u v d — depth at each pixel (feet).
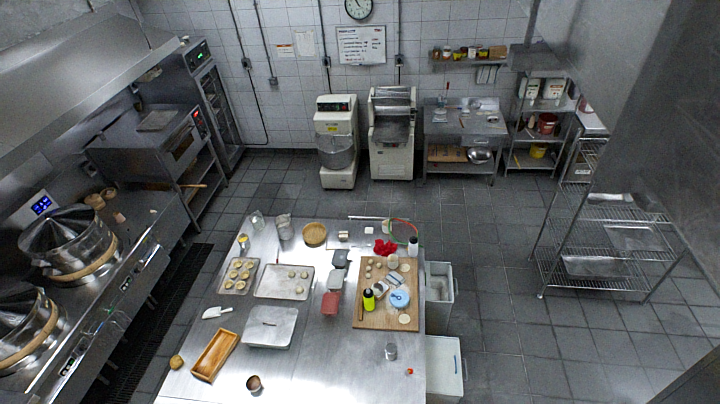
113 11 10.935
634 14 1.090
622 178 1.071
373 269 9.028
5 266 9.370
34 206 10.022
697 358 9.473
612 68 1.202
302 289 8.741
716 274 0.770
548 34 1.795
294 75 15.128
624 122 0.997
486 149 15.076
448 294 9.565
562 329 10.309
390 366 7.324
